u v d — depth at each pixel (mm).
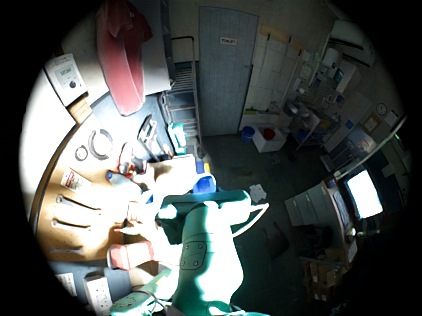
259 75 1082
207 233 100
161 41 346
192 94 1222
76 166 152
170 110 1211
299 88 1140
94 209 199
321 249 677
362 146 815
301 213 893
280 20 375
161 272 232
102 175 280
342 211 431
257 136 1765
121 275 167
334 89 915
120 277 155
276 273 700
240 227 1100
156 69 506
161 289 136
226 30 574
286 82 1152
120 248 169
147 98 744
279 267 745
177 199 203
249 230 1075
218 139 1934
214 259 66
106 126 319
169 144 1440
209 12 376
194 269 57
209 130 1841
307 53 664
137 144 622
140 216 406
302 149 1944
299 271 641
